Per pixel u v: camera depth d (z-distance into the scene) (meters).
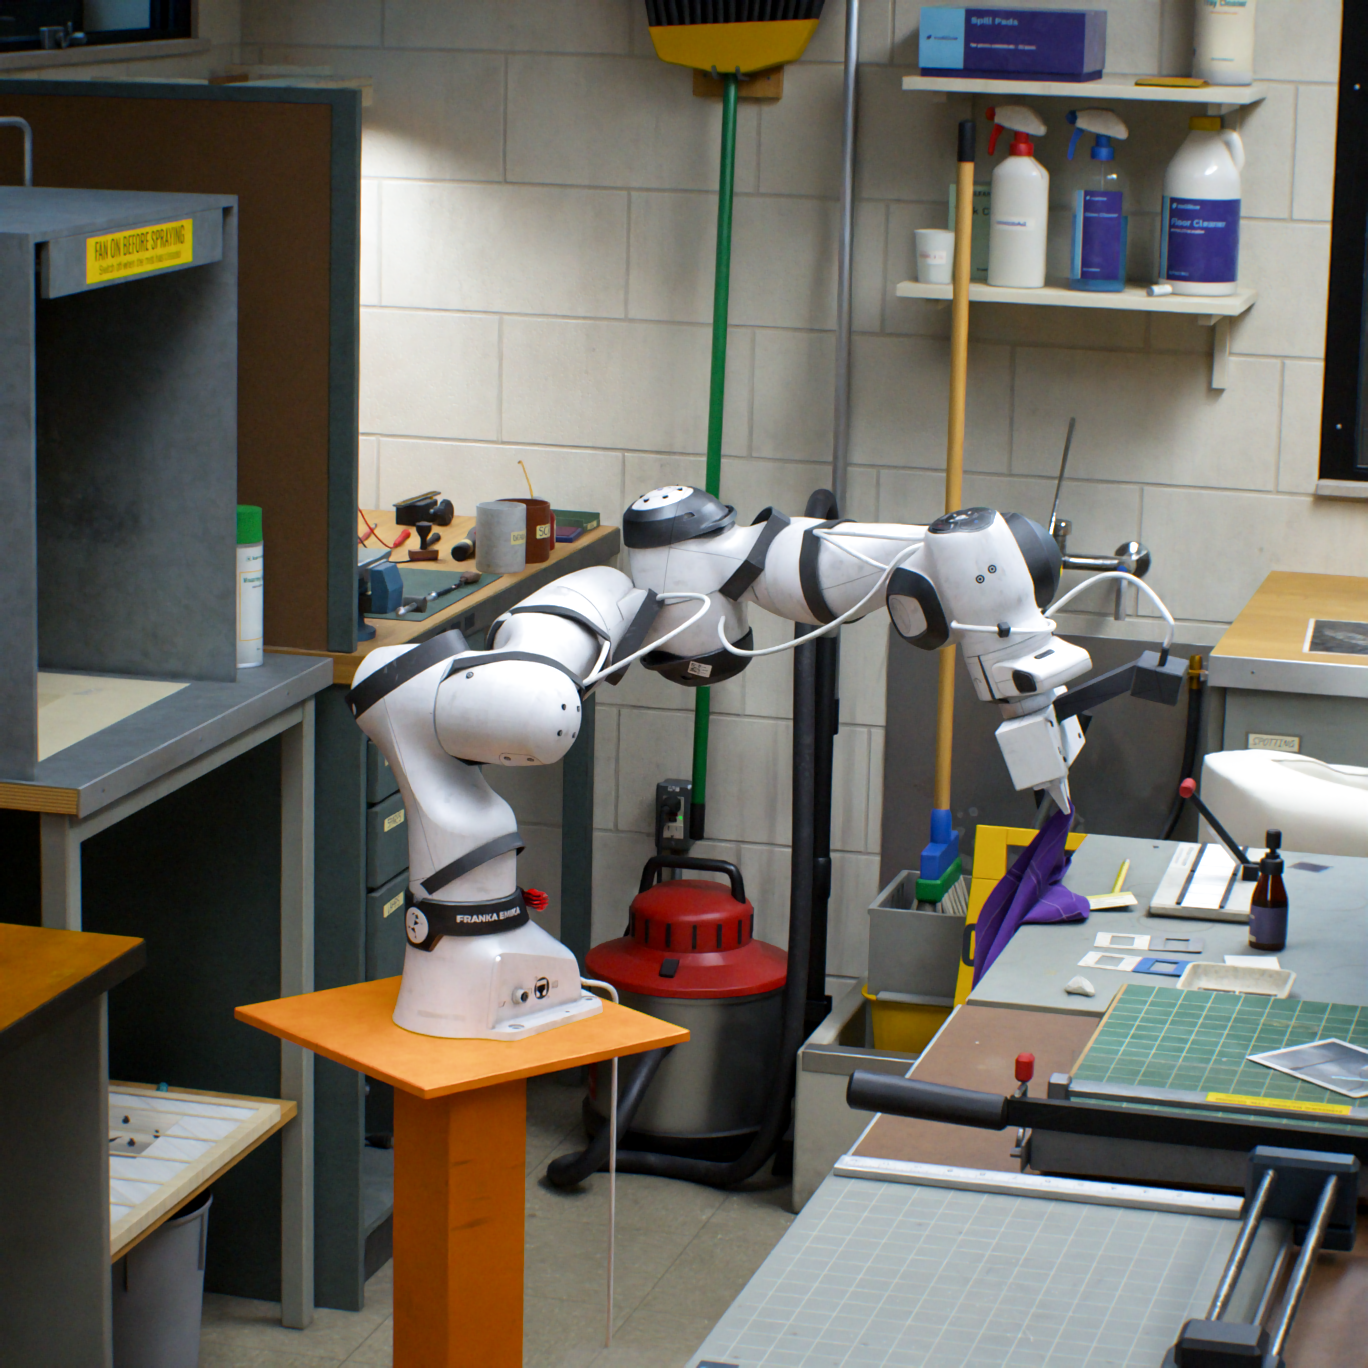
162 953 5.071
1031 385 5.739
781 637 5.923
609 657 3.999
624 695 6.012
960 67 5.458
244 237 4.834
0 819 5.098
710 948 5.694
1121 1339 2.538
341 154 4.777
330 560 4.887
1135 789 5.811
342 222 4.794
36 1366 4.223
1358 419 5.667
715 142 5.799
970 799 5.885
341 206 4.790
